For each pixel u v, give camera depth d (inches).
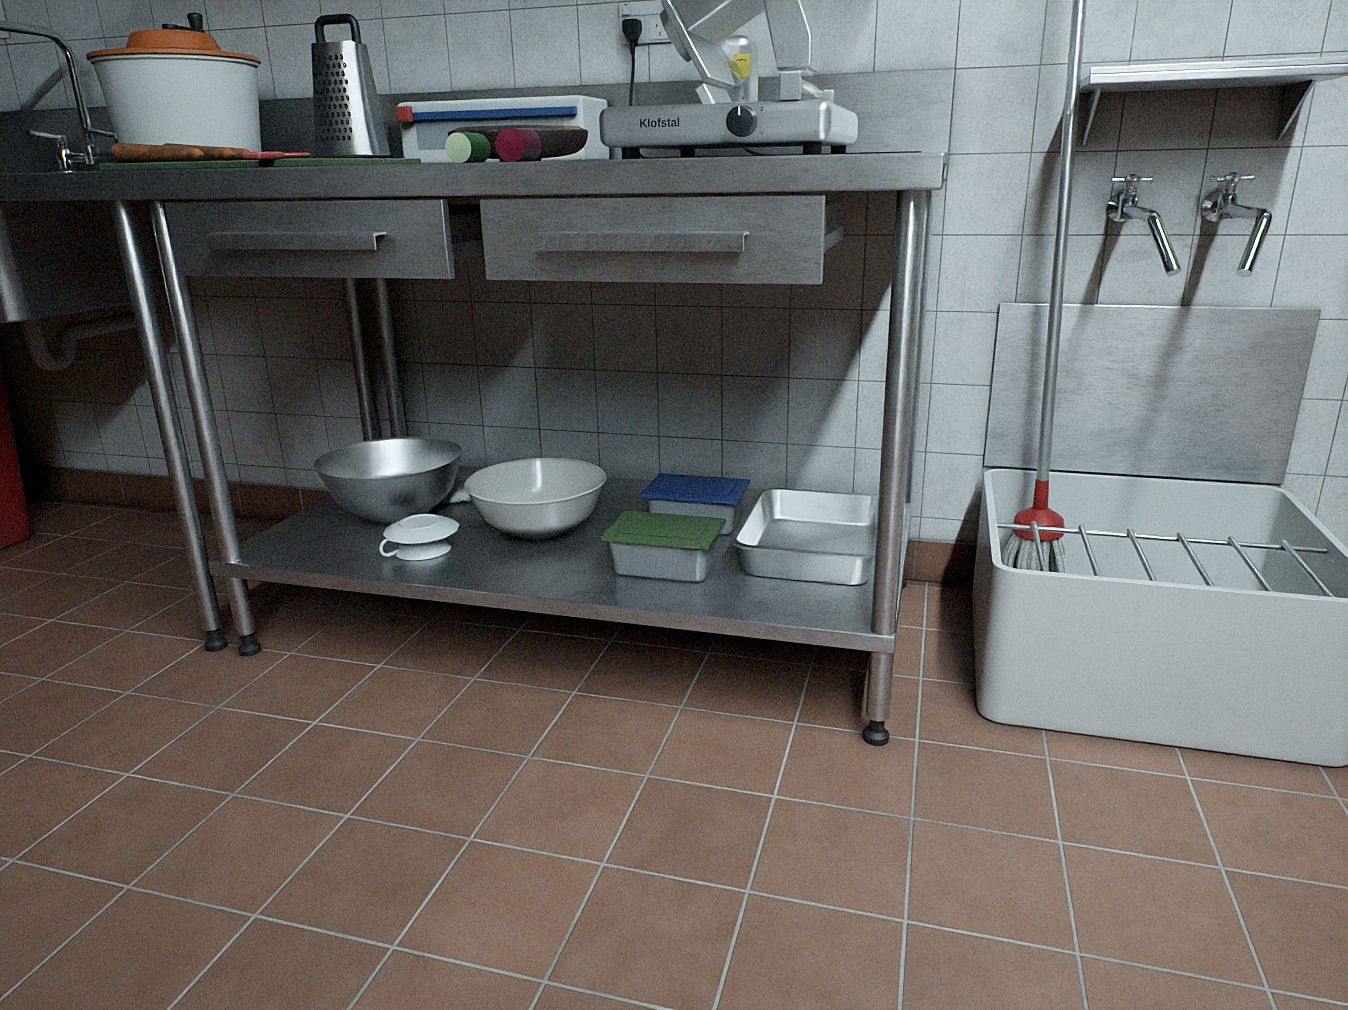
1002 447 76.44
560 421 87.11
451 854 50.64
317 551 70.93
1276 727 56.26
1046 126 68.19
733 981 42.42
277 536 74.02
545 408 87.08
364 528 75.30
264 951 44.58
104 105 89.04
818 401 79.75
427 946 44.67
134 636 75.32
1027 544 72.11
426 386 89.77
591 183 50.95
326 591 82.69
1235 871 48.30
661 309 80.80
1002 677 60.05
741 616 59.39
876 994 41.61
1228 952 43.42
